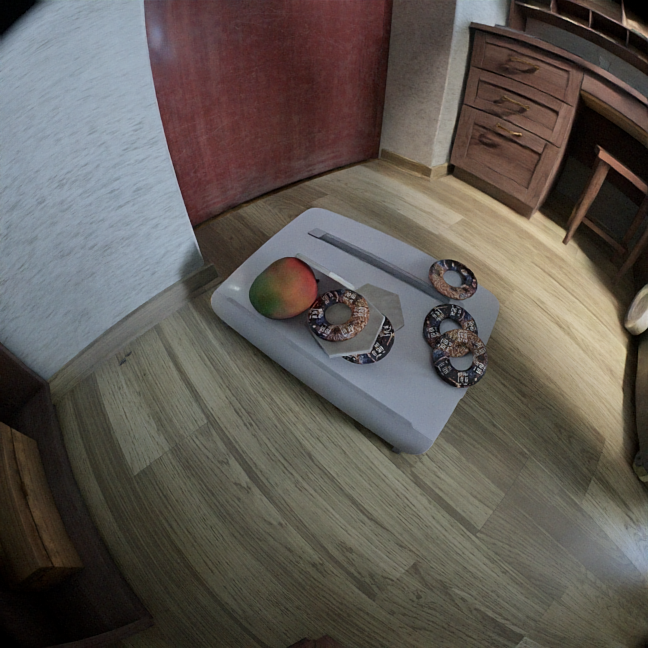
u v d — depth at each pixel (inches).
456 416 19.28
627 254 26.38
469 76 25.67
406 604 11.74
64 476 12.16
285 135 30.64
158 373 20.67
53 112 6.69
